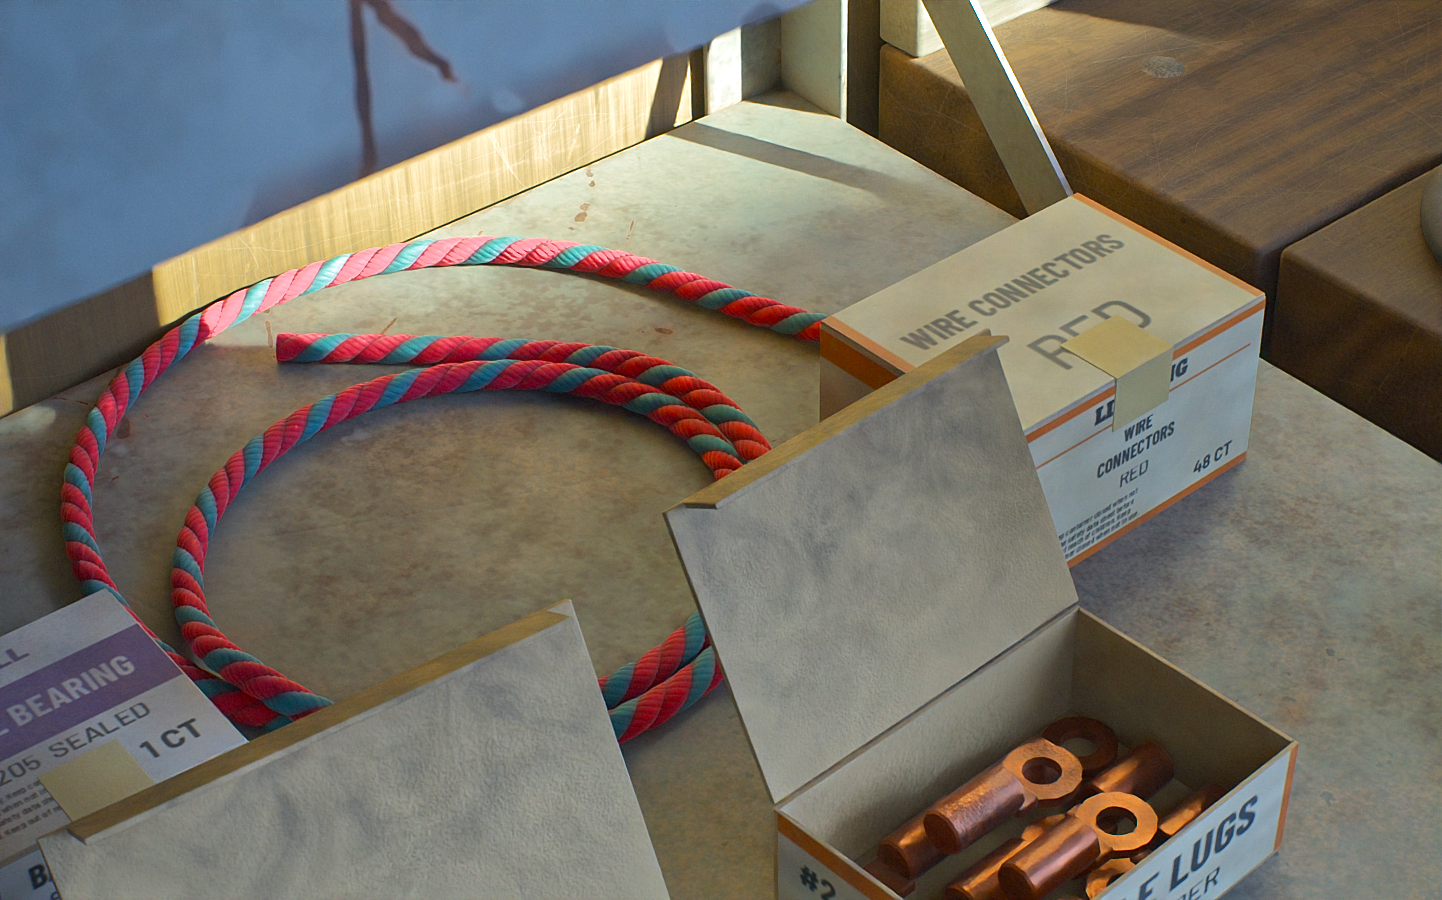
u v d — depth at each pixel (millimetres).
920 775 593
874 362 659
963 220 817
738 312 767
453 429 731
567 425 731
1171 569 675
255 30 182
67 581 678
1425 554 678
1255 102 879
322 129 190
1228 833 566
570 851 517
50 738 590
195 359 762
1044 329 667
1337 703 632
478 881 507
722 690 641
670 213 823
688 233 813
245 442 727
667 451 721
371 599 671
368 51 190
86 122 176
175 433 731
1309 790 607
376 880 495
